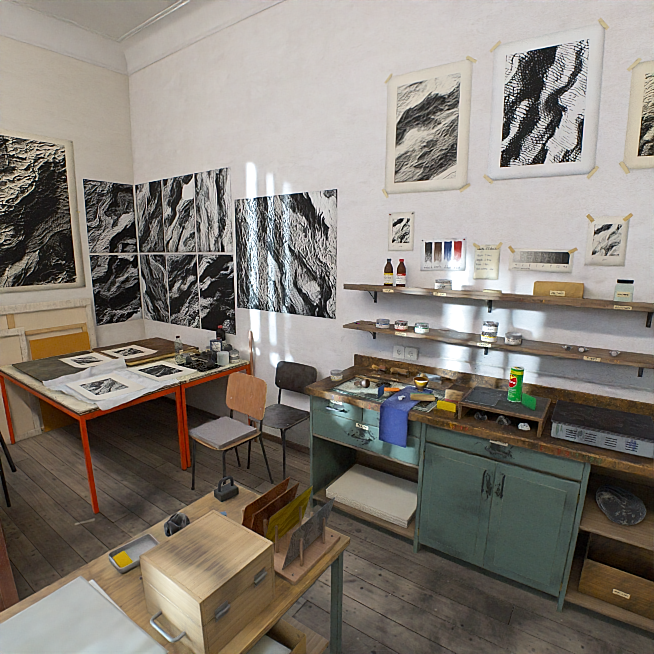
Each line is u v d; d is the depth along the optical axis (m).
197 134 3.694
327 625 1.861
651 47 1.793
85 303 4.100
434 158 2.494
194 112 3.672
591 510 1.899
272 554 0.974
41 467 3.206
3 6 3.083
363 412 2.384
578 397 2.216
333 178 2.940
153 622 0.869
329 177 2.958
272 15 3.005
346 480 2.825
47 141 3.640
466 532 2.119
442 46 2.349
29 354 3.707
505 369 2.462
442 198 2.512
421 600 2.002
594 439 1.733
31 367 3.321
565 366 2.264
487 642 1.757
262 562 0.944
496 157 2.288
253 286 3.582
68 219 3.892
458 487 2.106
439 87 2.402
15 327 3.592
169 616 0.881
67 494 2.853
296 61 2.952
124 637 0.856
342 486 2.751
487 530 2.054
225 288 3.803
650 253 1.948
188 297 4.151
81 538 2.406
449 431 2.090
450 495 2.140
